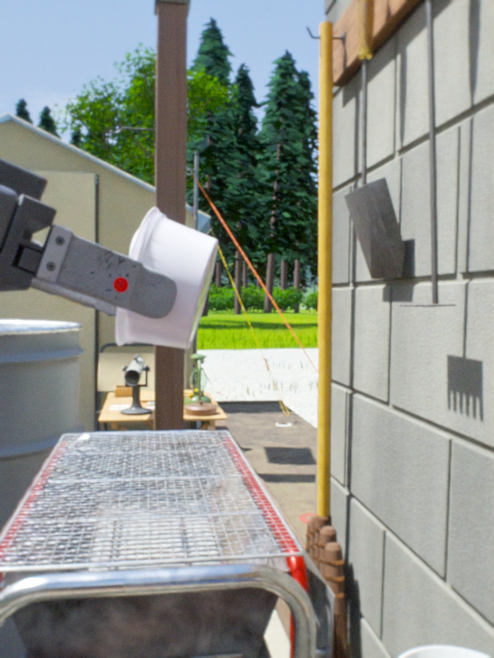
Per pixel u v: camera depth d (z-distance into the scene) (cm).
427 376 81.5
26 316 385.9
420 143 84.8
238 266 4628.9
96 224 389.9
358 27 88.6
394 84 92.9
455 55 74.0
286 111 4842.2
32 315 386.4
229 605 58.4
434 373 79.5
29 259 32.6
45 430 158.6
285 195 4783.5
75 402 173.2
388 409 95.3
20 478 153.0
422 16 82.9
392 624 92.3
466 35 71.4
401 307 89.9
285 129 4921.2
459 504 72.9
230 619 58.5
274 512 70.2
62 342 163.9
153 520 100.1
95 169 389.5
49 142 384.0
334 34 114.7
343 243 116.5
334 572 105.4
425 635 81.3
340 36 111.1
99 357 377.8
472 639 69.6
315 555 113.1
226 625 58.4
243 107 4477.8
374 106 100.7
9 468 150.9
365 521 104.1
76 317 391.0
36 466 156.5
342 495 116.4
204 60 4373.2
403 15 87.2
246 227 4516.6
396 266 86.0
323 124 108.1
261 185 4489.9
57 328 160.0
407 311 87.9
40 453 156.6
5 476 150.3
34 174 35.6
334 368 121.8
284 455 285.2
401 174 90.0
